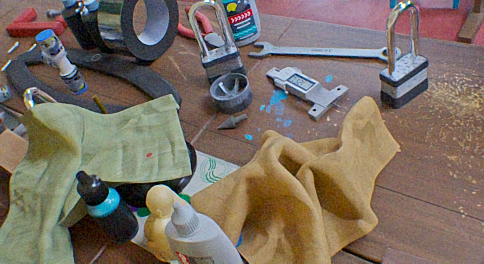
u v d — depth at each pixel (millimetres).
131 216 503
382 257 432
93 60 773
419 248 429
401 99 544
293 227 431
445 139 504
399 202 466
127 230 499
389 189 479
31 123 580
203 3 589
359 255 443
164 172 497
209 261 384
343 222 437
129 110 651
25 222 568
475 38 1835
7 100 778
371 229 423
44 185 559
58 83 774
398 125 534
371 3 2168
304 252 410
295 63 656
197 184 544
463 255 415
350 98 582
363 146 487
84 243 531
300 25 715
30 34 909
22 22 939
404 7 479
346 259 439
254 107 615
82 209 497
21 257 537
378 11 2112
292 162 464
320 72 630
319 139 544
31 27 898
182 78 698
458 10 1977
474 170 470
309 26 708
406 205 462
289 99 609
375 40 647
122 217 488
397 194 473
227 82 643
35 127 581
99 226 491
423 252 425
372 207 470
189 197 534
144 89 685
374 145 495
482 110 518
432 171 481
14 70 816
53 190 538
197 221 370
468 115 519
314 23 710
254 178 429
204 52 636
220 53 645
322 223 425
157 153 531
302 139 556
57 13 928
